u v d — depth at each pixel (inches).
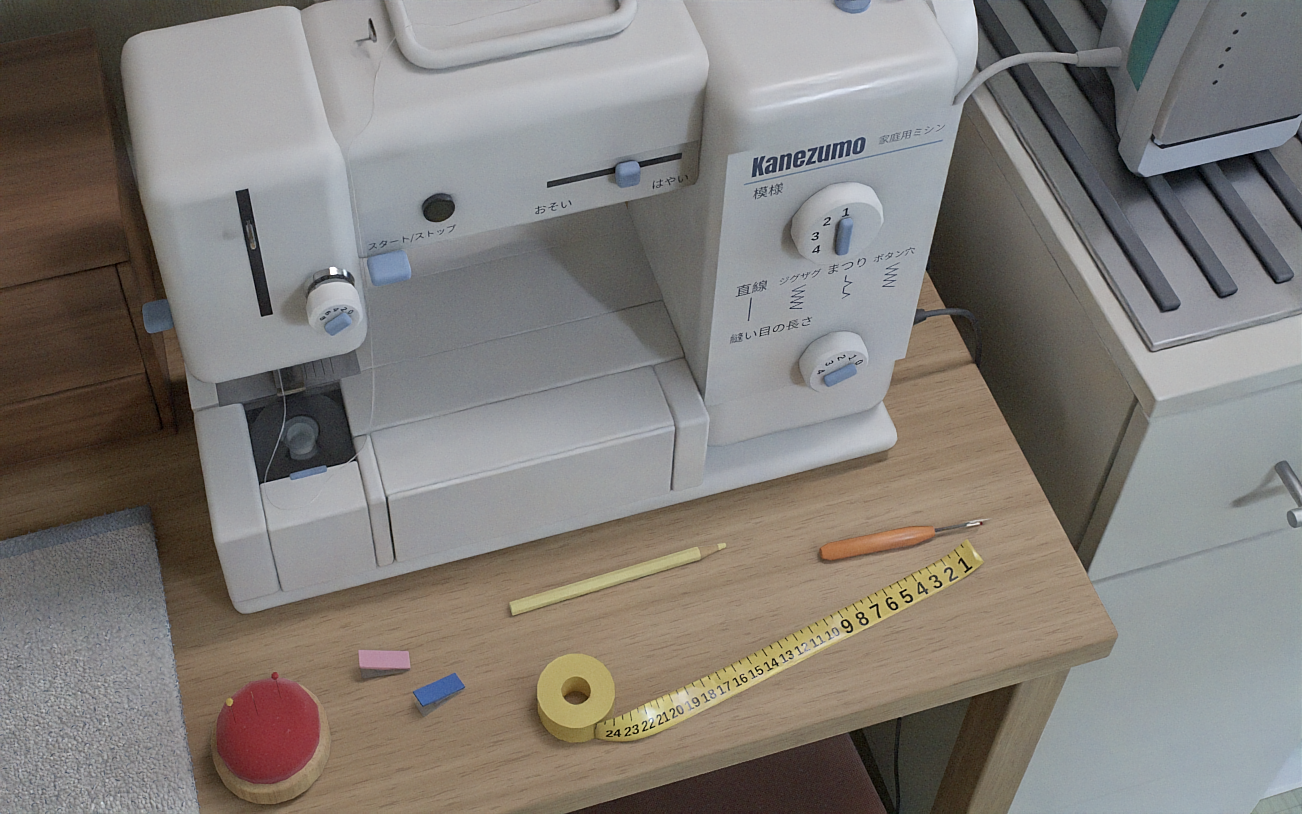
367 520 35.83
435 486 35.68
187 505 39.34
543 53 31.90
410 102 31.08
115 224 36.20
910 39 32.15
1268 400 39.12
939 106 32.52
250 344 33.12
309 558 36.21
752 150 31.84
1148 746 53.02
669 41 32.11
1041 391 43.25
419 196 31.93
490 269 39.39
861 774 46.23
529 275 39.27
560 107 31.45
